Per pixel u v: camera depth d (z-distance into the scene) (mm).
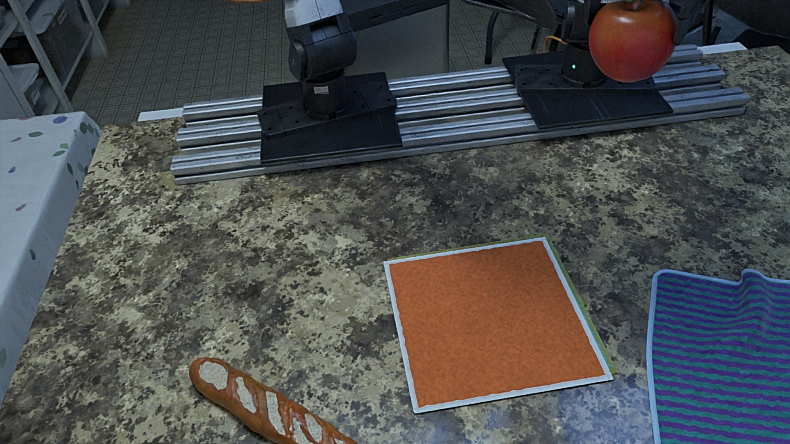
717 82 934
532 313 650
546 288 673
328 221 774
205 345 646
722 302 648
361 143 829
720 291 659
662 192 780
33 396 612
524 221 755
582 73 868
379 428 567
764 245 706
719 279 671
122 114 2545
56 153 1107
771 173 795
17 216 987
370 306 672
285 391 601
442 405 578
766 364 592
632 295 664
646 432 551
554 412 570
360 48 1736
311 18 752
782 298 648
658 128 878
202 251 747
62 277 728
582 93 886
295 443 536
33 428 586
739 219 738
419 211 778
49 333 668
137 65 2842
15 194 1028
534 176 816
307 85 827
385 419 574
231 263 730
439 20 1814
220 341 648
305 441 537
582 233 735
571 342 621
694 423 553
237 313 674
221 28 3074
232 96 2602
